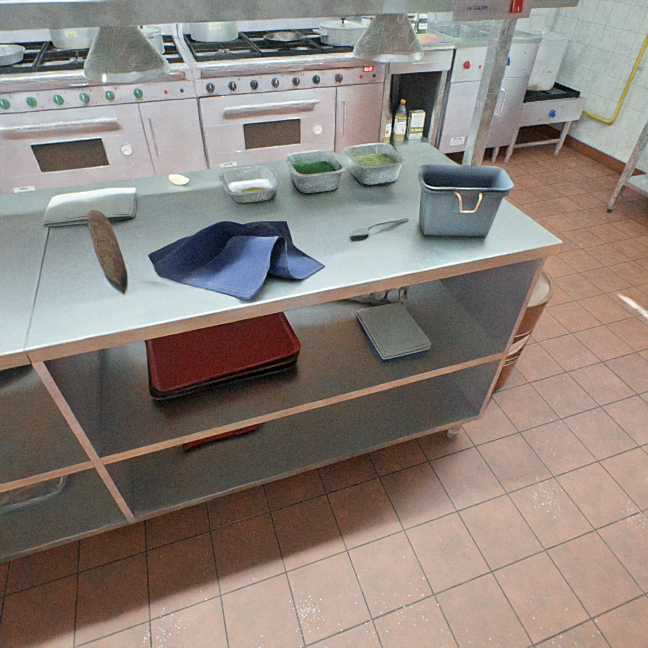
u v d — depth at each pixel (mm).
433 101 3333
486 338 1442
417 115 3333
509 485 1606
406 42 976
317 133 3015
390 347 1362
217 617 1293
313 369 1335
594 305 2363
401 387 1702
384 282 1012
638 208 3168
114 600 1322
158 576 1372
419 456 1688
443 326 1482
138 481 1408
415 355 1382
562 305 2360
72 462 1100
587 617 1304
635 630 1282
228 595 1336
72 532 1290
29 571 1378
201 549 1432
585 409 1859
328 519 1508
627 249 2770
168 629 1270
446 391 1690
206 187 1326
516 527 1495
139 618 1289
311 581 1366
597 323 2258
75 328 869
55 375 930
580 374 2003
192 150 2830
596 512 1536
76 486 1393
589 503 1559
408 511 1531
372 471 1640
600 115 3659
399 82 3736
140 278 991
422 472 1639
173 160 2831
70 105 2471
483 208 1076
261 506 1538
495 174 1116
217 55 2584
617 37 3396
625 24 3320
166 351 1318
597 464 1672
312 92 2841
